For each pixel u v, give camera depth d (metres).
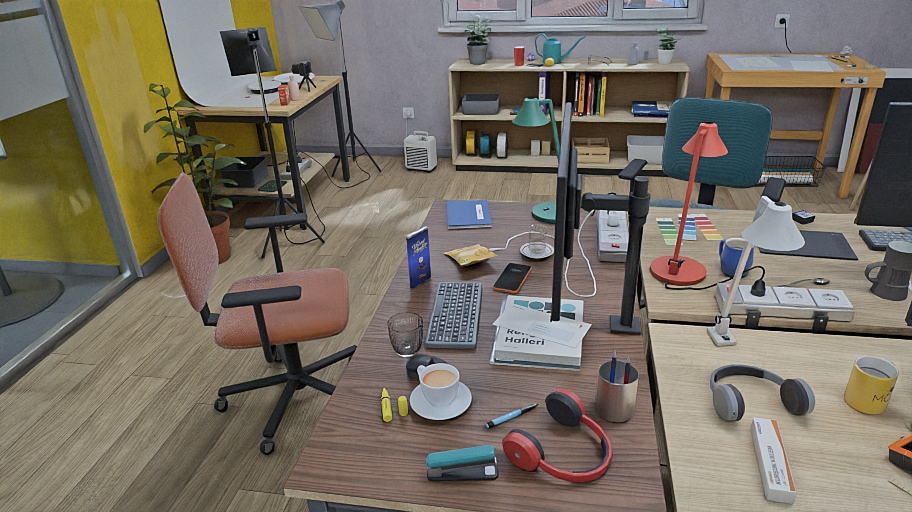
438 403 1.342
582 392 1.405
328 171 4.877
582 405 1.288
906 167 1.593
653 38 4.413
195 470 2.230
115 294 3.328
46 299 3.267
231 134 4.306
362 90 4.948
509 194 4.349
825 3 4.136
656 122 4.342
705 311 1.671
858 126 3.886
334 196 4.426
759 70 3.848
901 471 1.205
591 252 1.984
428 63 4.762
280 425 2.417
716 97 4.525
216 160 3.358
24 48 2.955
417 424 1.333
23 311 3.169
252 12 4.497
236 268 3.543
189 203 2.153
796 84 3.810
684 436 1.304
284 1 4.728
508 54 4.631
